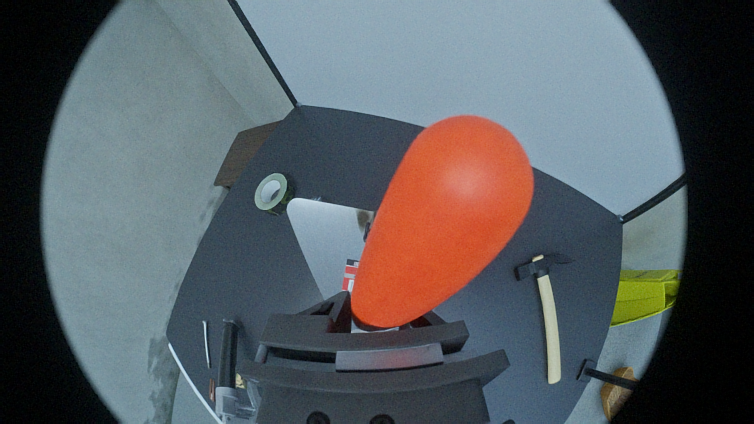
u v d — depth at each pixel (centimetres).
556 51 17.3
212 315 50.4
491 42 24.9
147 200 81.1
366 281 5.5
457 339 6.2
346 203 54.4
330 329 7.4
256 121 135.2
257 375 5.3
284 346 6.7
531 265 34.2
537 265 33.5
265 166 69.2
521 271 34.7
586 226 34.0
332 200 55.9
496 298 36.2
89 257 42.5
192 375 42.1
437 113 51.0
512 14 17.2
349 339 6.7
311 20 37.4
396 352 6.2
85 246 39.8
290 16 37.2
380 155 58.1
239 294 51.2
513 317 33.2
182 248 114.4
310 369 6.3
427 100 48.7
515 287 35.7
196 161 107.5
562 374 22.1
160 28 41.2
